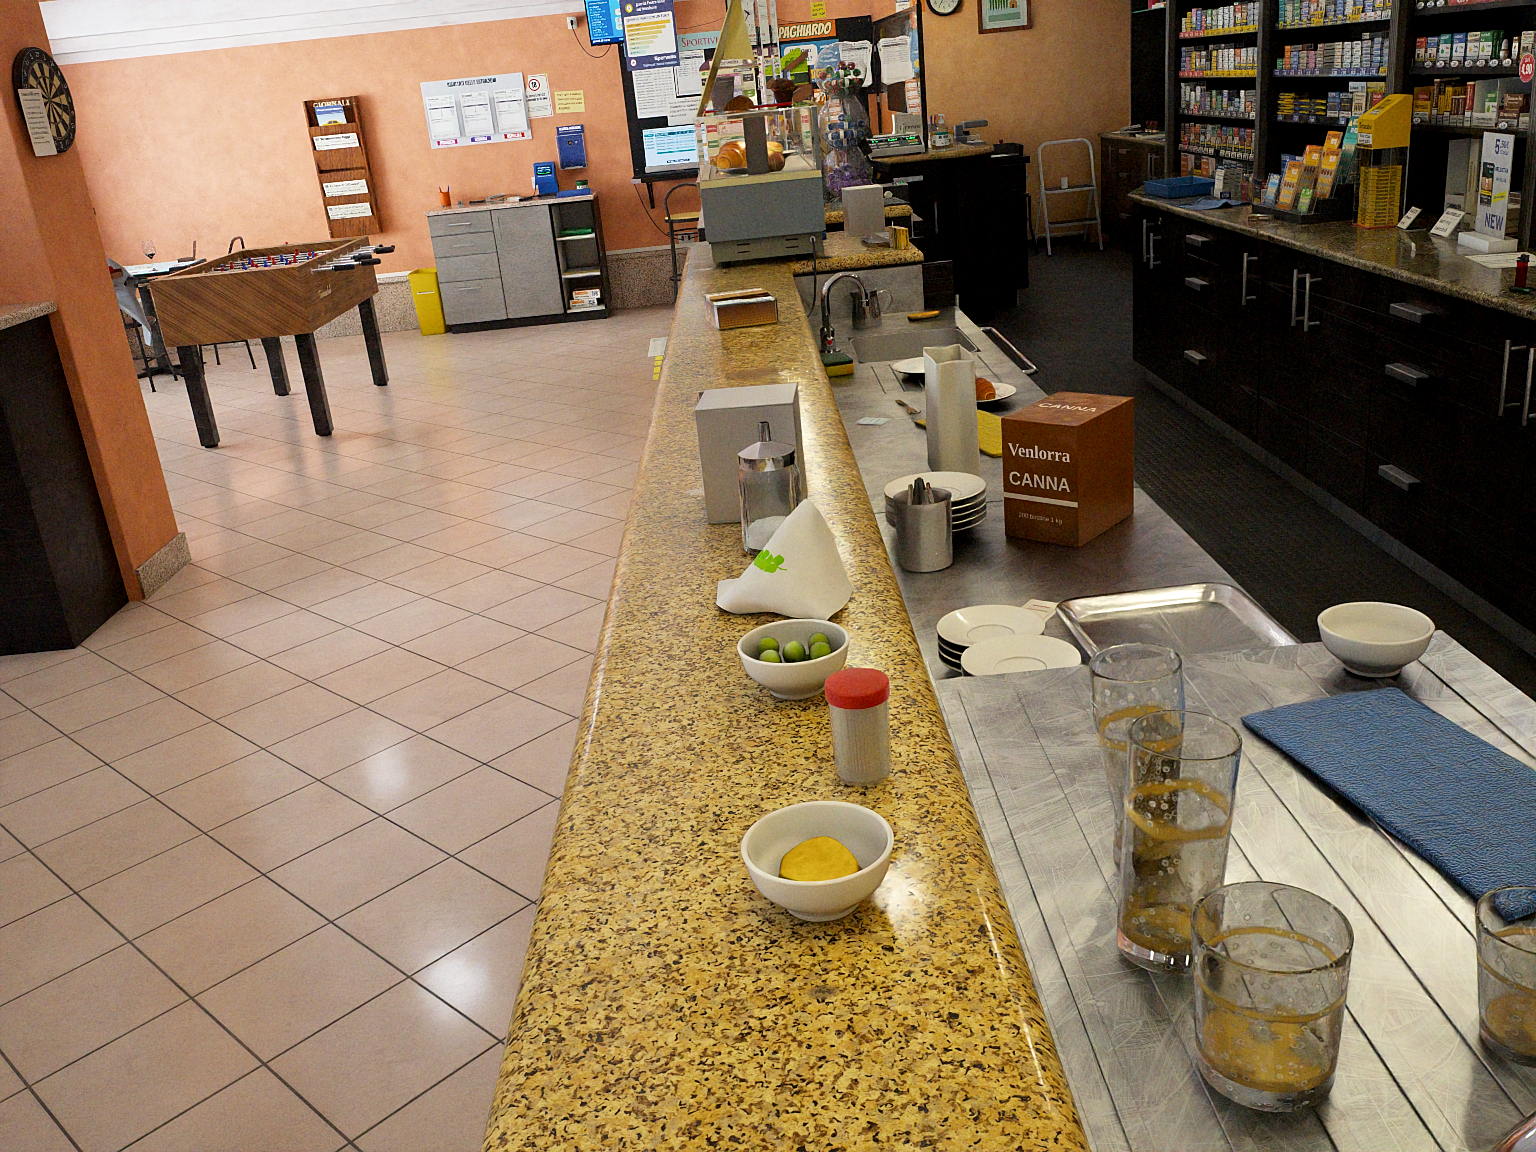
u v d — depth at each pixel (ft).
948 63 31.854
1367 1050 2.386
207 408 23.020
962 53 31.785
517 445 21.272
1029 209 32.080
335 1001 8.289
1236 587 5.102
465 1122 7.192
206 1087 7.656
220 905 9.445
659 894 2.716
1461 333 10.294
